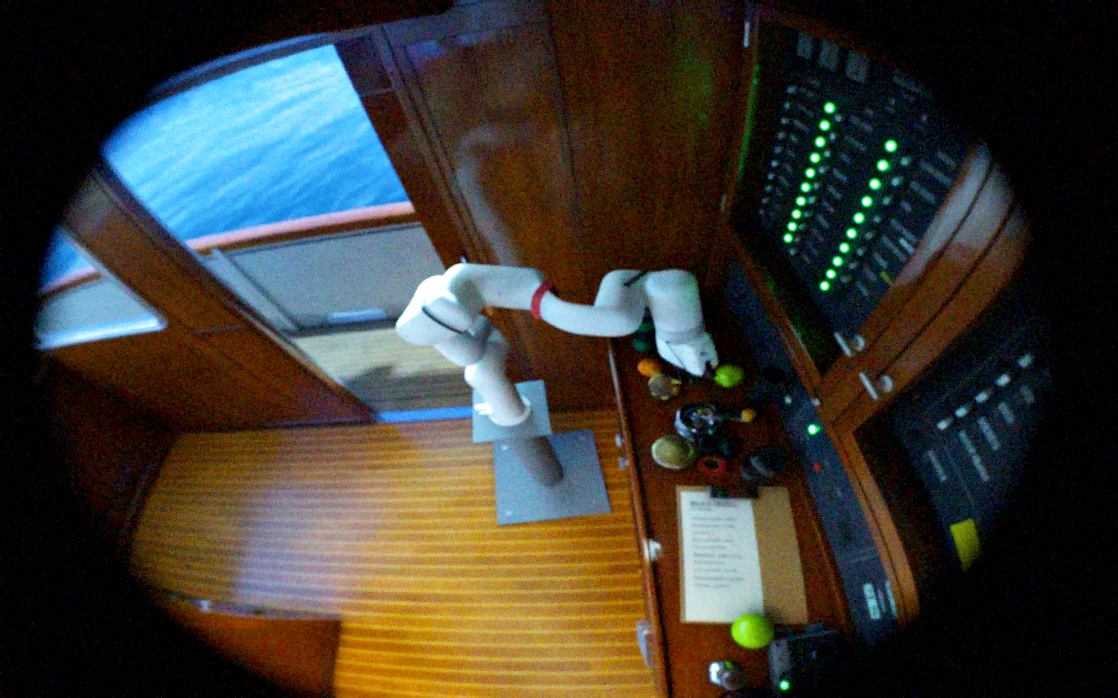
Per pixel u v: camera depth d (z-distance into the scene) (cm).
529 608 149.4
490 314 152.3
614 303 62.5
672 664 67.5
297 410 206.6
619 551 160.1
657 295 62.6
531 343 158.0
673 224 110.5
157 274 120.8
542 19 67.5
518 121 85.7
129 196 97.9
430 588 158.7
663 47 72.3
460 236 112.6
